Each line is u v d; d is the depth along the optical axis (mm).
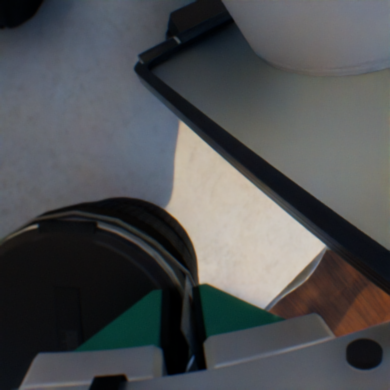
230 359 56
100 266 84
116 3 217
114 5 216
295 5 112
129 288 86
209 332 68
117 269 86
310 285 1399
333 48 114
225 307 79
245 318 74
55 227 82
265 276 245
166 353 65
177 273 103
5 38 179
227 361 55
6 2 147
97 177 200
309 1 111
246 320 73
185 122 117
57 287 79
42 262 79
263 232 249
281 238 255
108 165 204
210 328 70
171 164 224
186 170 228
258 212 249
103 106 207
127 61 217
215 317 74
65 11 200
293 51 119
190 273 111
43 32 192
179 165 226
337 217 70
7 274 74
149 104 221
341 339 54
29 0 171
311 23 113
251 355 57
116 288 85
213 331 68
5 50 179
